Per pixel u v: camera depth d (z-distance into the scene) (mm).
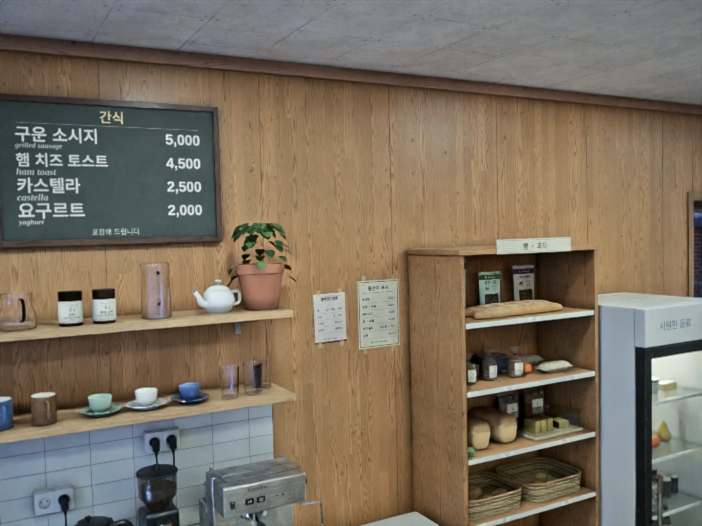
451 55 2754
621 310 3092
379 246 3057
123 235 2509
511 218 3416
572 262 3266
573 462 3313
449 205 3233
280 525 2513
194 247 2661
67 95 2428
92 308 2302
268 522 2490
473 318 2934
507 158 3393
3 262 2346
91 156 2449
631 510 3088
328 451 2963
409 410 3157
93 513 2497
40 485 2409
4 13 2093
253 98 2759
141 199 2536
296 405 2885
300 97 2856
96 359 2500
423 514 3095
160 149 2564
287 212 2842
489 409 3155
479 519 2923
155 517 2361
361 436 3040
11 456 2362
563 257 3314
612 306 3136
